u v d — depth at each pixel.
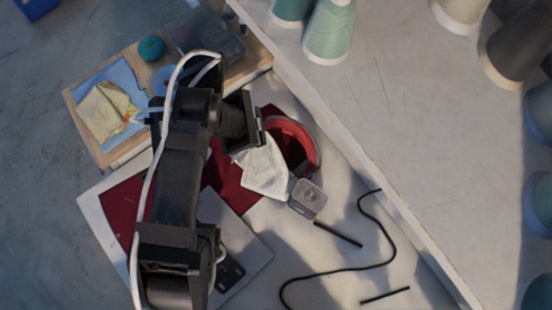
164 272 0.476
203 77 0.622
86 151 1.724
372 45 0.349
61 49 1.878
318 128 0.992
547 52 0.300
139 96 0.912
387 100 0.333
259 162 0.934
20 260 1.526
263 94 1.008
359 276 0.887
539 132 0.333
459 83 0.346
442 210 0.306
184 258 0.438
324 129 0.979
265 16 0.348
